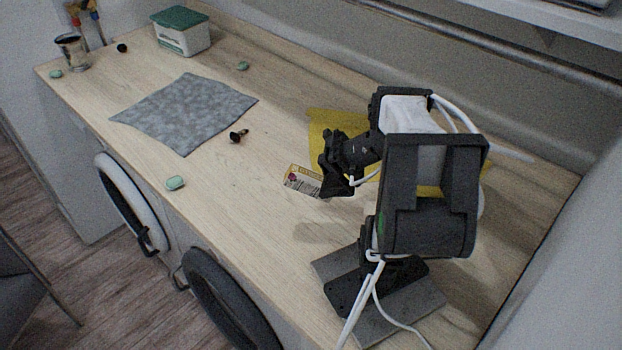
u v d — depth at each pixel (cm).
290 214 87.3
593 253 21.2
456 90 97.8
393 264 67.6
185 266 118.1
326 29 118.2
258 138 106.1
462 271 76.8
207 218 86.6
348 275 73.7
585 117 79.6
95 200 180.7
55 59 138.1
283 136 106.7
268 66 133.3
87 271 180.0
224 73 130.2
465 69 93.2
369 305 70.5
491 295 73.1
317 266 76.3
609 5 48.7
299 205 89.2
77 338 157.7
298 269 77.4
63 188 165.9
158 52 140.9
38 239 192.8
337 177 69.1
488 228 84.3
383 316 69.0
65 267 181.4
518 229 84.0
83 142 162.5
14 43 127.3
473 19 85.8
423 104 53.0
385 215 39.1
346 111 112.4
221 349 154.9
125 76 129.3
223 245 81.5
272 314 95.8
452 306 71.6
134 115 113.0
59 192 165.4
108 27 147.2
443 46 94.2
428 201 40.3
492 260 78.6
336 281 72.9
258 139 105.8
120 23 149.8
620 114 74.8
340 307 69.7
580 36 47.7
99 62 136.2
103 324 162.0
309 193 77.0
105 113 114.6
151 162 99.5
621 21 46.8
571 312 17.4
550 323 20.4
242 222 85.8
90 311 166.0
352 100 118.7
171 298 170.5
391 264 67.6
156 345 155.9
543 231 83.6
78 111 115.5
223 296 102.5
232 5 145.0
